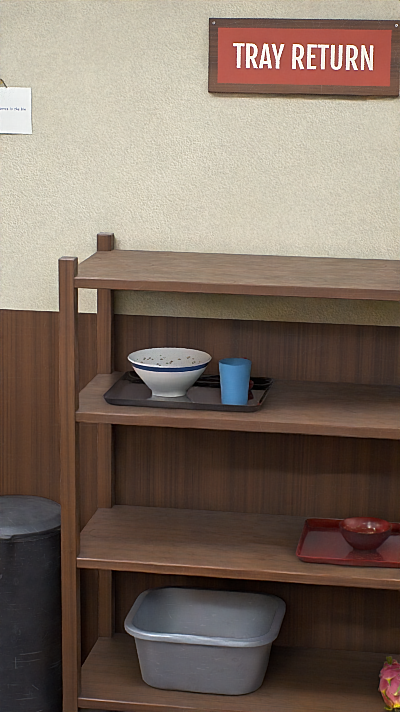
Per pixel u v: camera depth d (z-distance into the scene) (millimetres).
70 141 3838
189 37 3737
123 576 4063
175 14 3730
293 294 3420
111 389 3691
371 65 3664
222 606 3968
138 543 3736
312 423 3484
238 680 3721
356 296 3398
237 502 3969
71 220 3881
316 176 3758
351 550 3692
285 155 3760
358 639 3995
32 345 3968
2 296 3953
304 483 3929
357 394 3736
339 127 3724
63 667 3702
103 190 3851
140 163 3822
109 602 4039
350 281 3477
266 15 3696
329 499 3927
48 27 3787
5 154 3872
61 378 3547
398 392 3758
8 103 3838
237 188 3796
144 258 3742
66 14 3773
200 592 3974
